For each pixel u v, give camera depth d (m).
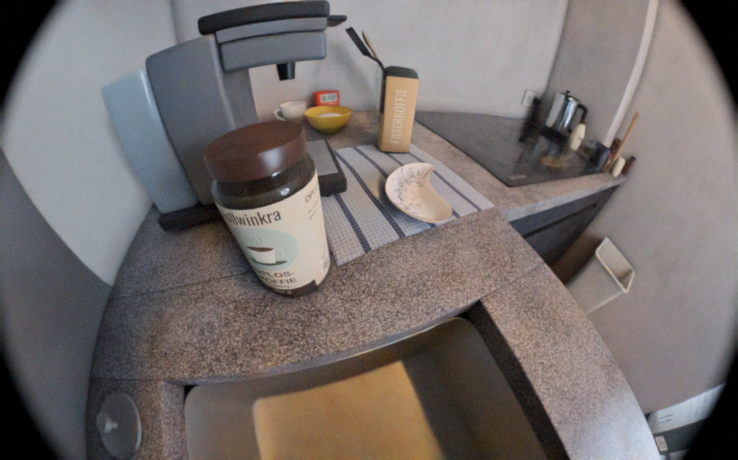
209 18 0.110
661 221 0.480
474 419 0.227
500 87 0.778
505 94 0.812
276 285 0.177
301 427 0.250
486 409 0.201
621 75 0.415
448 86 0.725
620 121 0.570
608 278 0.656
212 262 0.223
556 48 0.651
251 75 0.499
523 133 0.701
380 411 0.278
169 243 0.237
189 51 0.121
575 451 0.079
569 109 0.673
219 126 0.186
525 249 0.258
